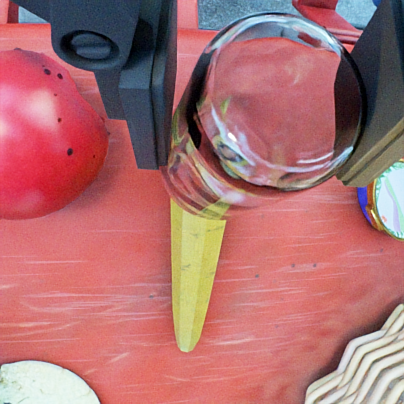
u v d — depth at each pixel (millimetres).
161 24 72
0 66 138
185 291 214
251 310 252
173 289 222
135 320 237
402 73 72
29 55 151
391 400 185
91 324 232
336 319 268
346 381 233
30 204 149
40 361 231
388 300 275
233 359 258
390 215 234
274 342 262
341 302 266
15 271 215
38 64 148
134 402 250
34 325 225
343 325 271
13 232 210
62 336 230
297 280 254
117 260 226
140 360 244
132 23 55
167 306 239
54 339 229
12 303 219
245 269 244
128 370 244
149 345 243
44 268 218
